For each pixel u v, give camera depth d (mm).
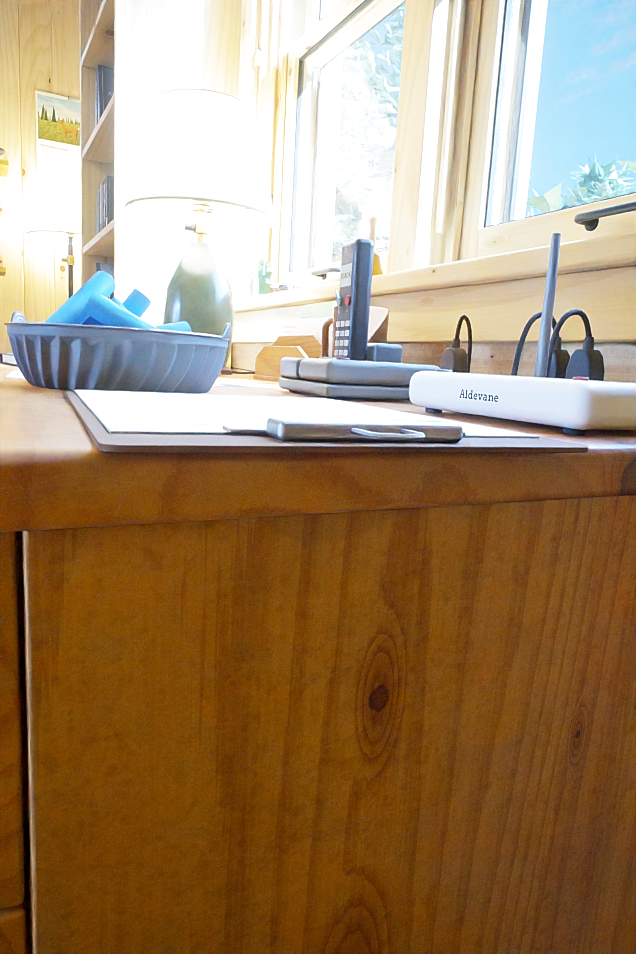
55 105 3035
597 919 460
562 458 345
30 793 263
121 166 1550
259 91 1545
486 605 356
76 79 3059
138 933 295
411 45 986
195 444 245
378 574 320
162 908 299
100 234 1766
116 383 556
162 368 565
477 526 343
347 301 748
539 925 431
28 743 261
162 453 250
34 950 276
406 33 996
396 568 324
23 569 255
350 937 355
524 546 361
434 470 308
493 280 828
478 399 478
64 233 3112
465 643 354
